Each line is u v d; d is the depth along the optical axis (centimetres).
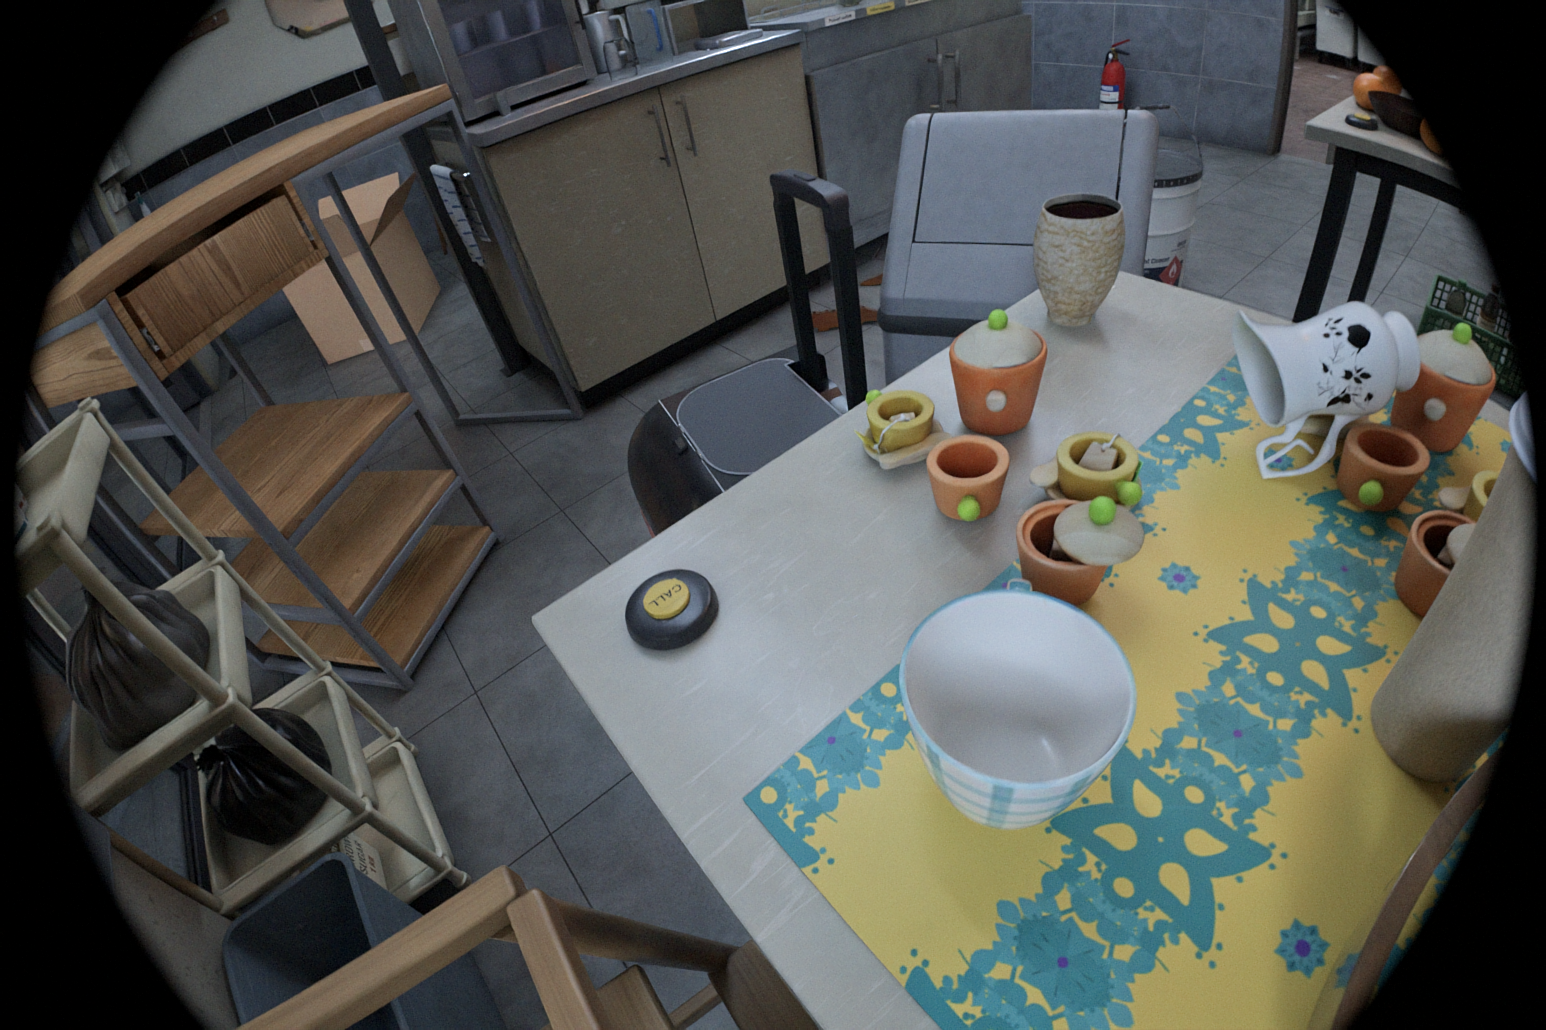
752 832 33.8
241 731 90.1
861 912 30.0
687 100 181.4
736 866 32.7
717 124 190.6
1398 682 28.6
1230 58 276.2
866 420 58.0
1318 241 114.5
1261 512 42.6
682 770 37.1
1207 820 29.8
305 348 314.5
